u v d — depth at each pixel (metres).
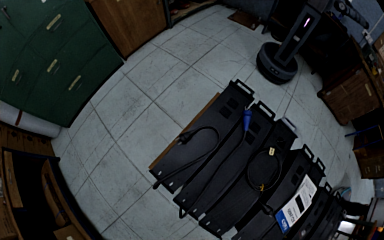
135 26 1.015
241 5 1.400
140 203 0.863
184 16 1.475
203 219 0.410
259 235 0.354
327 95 0.842
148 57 1.264
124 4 0.734
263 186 0.410
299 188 0.386
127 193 0.891
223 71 1.142
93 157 0.996
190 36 1.318
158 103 1.093
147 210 0.844
